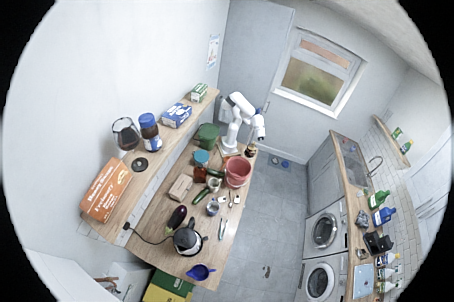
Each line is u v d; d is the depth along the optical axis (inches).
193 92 33.12
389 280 18.64
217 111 70.27
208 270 24.00
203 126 48.66
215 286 24.76
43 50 4.44
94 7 6.78
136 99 20.92
